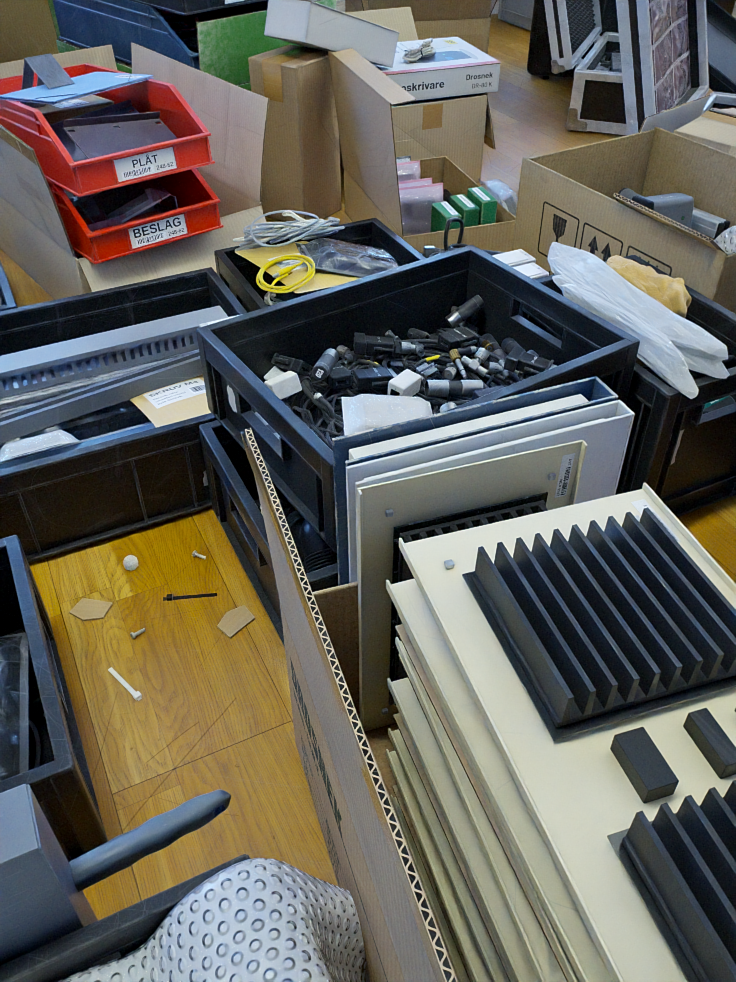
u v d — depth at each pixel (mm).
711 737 440
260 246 1367
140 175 1315
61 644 943
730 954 358
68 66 1635
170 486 1068
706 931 349
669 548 528
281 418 824
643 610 497
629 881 396
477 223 1620
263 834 772
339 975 596
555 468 681
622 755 437
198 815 647
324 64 1649
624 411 741
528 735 457
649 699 464
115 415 1141
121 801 798
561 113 2386
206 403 1074
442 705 558
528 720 464
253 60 1638
